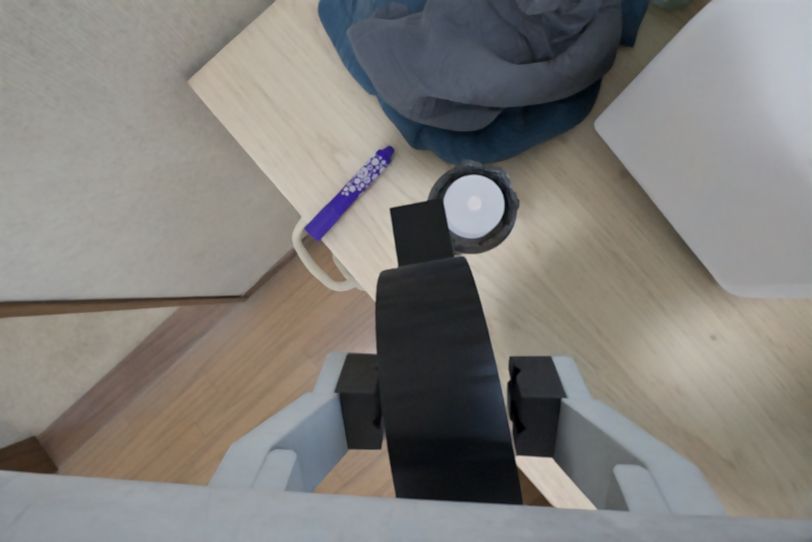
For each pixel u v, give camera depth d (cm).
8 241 44.9
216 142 57.0
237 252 93.2
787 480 35.9
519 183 39.8
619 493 6.4
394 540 5.1
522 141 37.2
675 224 35.6
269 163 42.0
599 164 39.3
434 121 35.5
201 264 84.7
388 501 5.7
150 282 75.3
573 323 38.4
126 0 33.9
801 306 36.9
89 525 5.5
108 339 128.1
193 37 41.2
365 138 41.4
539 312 38.8
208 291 99.5
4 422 128.9
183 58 42.3
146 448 124.5
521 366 9.5
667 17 39.9
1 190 39.5
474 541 5.0
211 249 82.5
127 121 43.6
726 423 36.7
